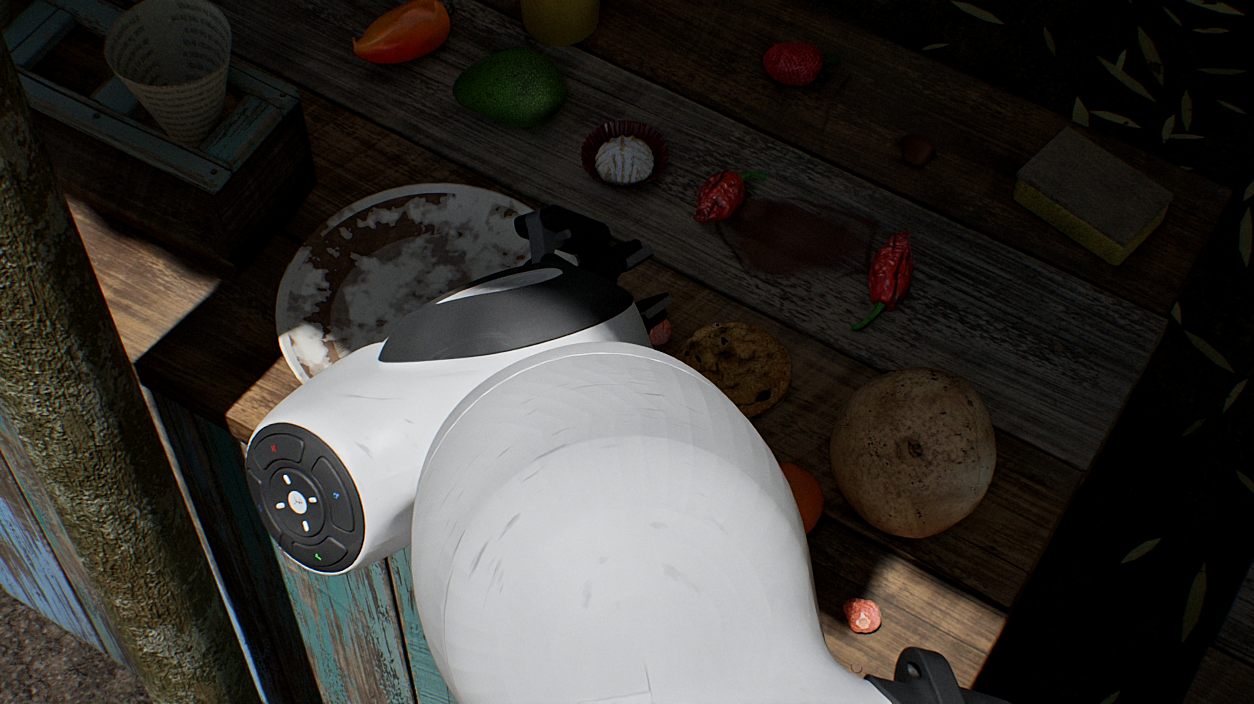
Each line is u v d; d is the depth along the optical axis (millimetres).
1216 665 1255
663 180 1338
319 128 1362
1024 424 1223
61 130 1336
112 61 1185
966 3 2644
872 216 1321
